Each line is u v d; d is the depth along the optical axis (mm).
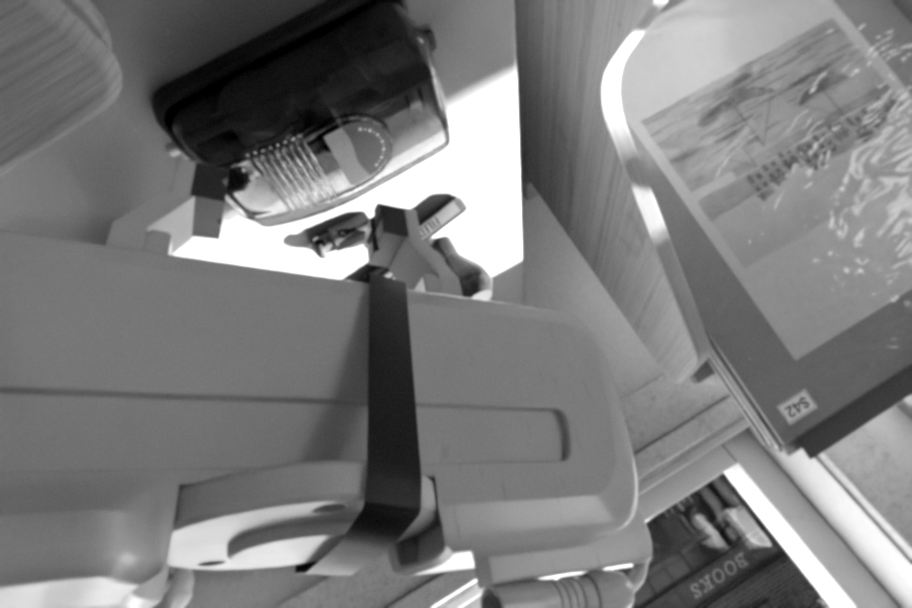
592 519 128
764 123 537
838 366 485
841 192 522
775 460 704
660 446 624
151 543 85
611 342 725
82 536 75
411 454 102
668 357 522
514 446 134
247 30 179
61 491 82
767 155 530
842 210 518
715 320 493
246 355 114
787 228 514
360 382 122
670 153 530
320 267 301
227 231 245
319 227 274
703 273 503
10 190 182
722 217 516
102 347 102
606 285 573
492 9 221
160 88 179
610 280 556
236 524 93
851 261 507
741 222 515
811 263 507
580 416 147
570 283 777
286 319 123
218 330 114
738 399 513
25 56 106
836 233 513
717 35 558
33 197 188
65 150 181
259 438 107
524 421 140
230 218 240
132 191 205
